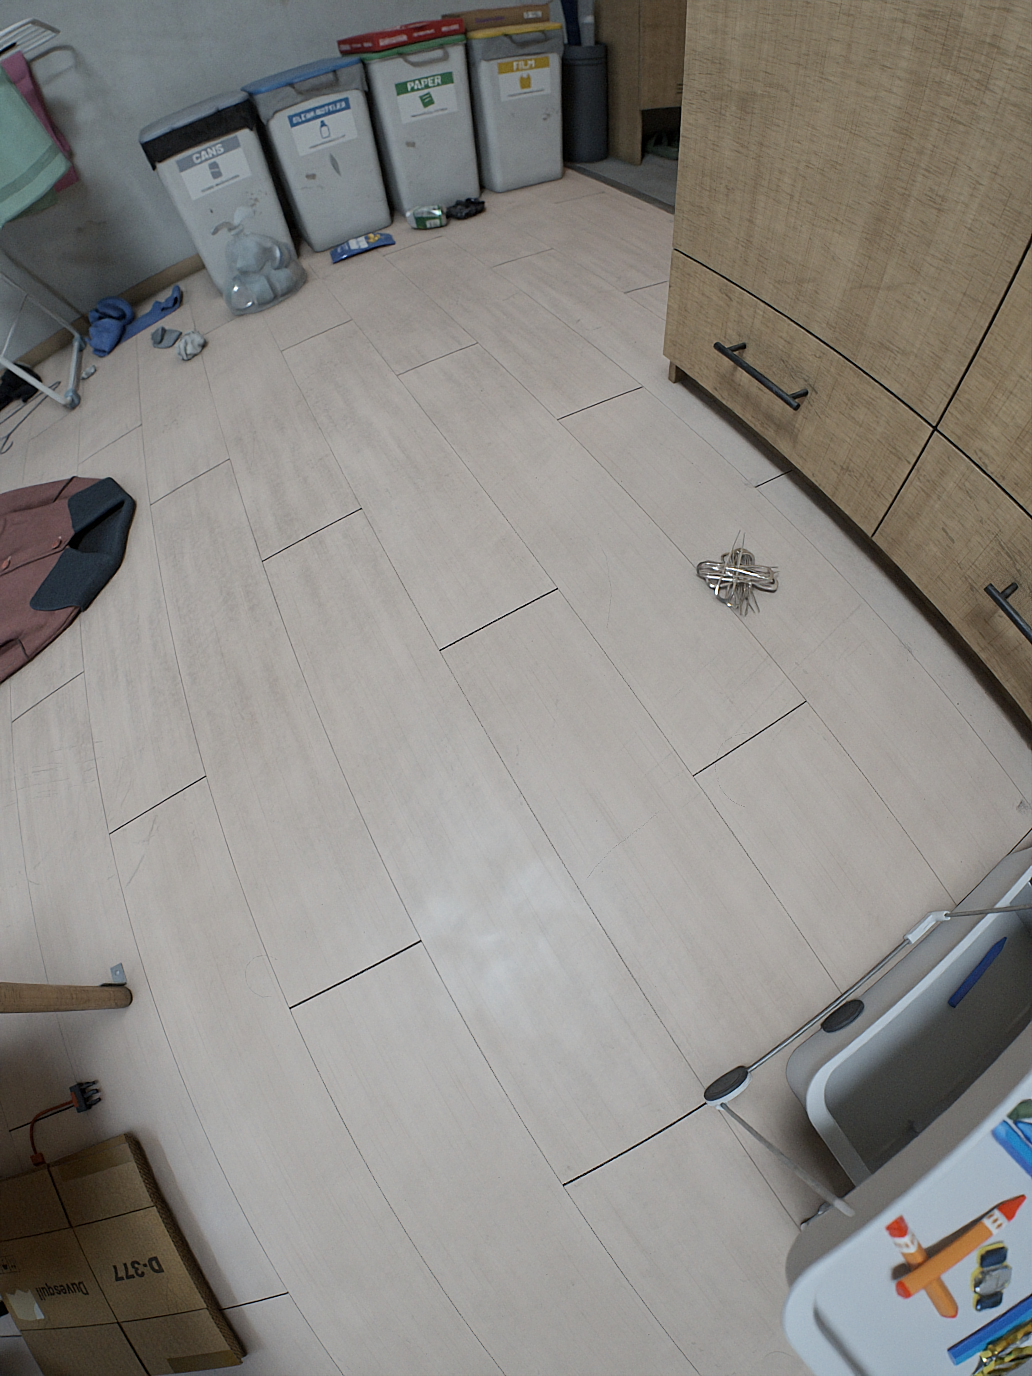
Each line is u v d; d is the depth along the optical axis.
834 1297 0.197
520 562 0.813
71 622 0.836
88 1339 0.334
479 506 0.864
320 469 0.931
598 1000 0.568
